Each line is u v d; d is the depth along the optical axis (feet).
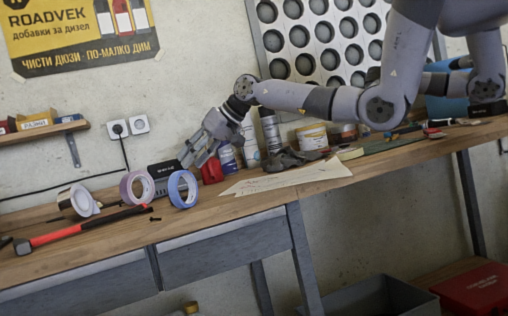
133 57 5.055
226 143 4.948
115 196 4.935
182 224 3.021
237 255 3.288
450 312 5.018
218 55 5.385
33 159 4.762
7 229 4.600
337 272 5.981
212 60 5.362
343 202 5.985
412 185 6.336
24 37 4.695
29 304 2.848
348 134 5.359
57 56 4.802
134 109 5.085
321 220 5.885
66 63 4.832
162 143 5.195
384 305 5.268
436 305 4.338
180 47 5.236
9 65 4.668
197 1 5.287
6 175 4.684
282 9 5.740
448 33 2.616
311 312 3.531
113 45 4.983
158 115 5.173
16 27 4.669
